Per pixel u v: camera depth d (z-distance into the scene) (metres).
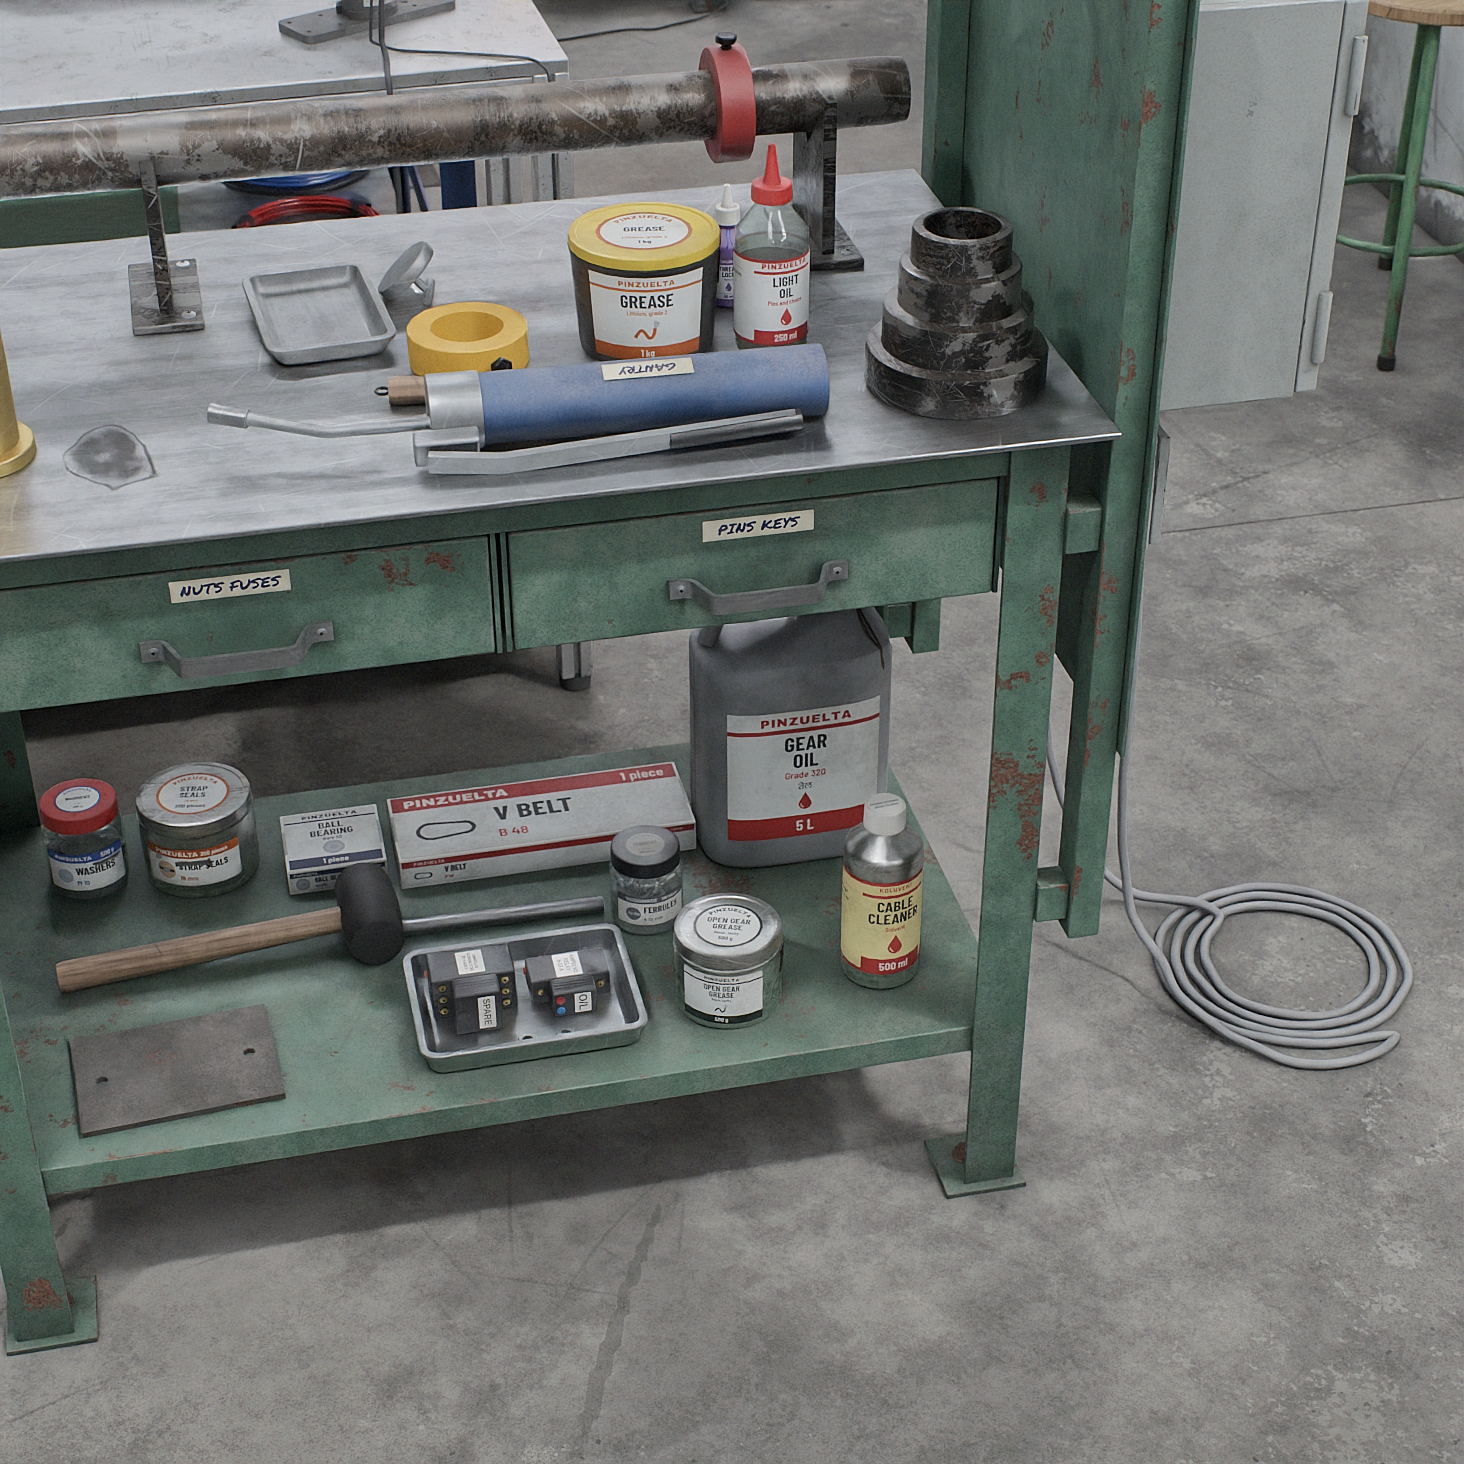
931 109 2.368
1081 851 2.228
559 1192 2.439
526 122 2.149
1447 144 4.296
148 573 1.899
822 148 2.199
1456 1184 2.444
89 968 2.367
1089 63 2.029
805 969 2.405
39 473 1.926
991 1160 2.427
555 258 2.266
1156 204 1.897
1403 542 3.495
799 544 2.011
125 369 2.078
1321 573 3.424
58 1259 2.231
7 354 2.103
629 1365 2.256
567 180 2.813
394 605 1.958
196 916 2.476
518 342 2.058
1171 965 2.725
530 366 2.080
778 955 2.322
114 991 2.381
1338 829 2.932
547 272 2.240
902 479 1.996
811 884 2.516
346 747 3.080
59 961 2.419
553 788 2.595
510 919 2.458
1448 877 2.854
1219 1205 2.421
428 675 3.217
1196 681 3.199
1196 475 3.661
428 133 2.135
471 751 3.072
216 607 1.924
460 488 1.904
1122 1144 2.492
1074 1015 2.656
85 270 2.247
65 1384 2.240
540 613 1.991
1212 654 3.253
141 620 1.915
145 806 2.478
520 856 2.522
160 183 2.114
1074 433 1.976
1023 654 2.109
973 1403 2.218
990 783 2.176
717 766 2.474
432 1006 2.347
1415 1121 2.518
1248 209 1.968
